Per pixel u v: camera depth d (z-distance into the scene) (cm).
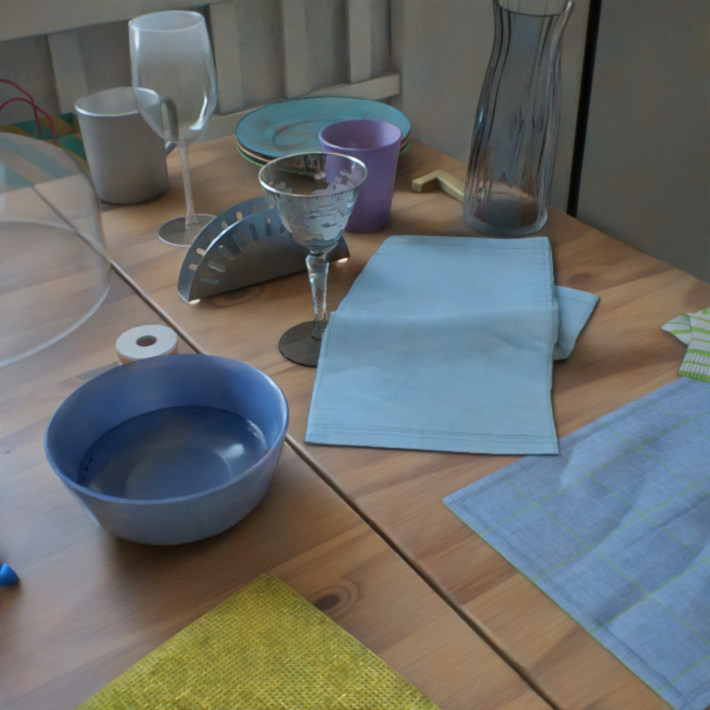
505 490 60.8
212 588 54.6
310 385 70.7
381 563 55.9
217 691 47.5
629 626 51.7
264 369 72.5
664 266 84.4
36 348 74.9
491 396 68.7
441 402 68.3
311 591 54.3
